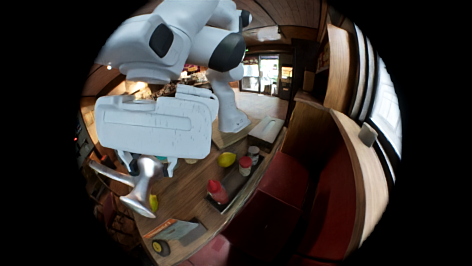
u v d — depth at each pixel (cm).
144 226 11.5
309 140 62.0
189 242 12.9
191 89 9.1
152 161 9.8
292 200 43.7
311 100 50.6
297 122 62.2
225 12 8.9
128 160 7.4
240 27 11.6
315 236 13.3
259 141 41.9
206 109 9.8
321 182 38.1
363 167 6.6
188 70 355.7
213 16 10.2
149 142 7.8
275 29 115.3
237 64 15.1
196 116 9.5
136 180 7.0
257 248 21.8
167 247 8.6
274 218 34.0
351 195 10.4
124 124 5.3
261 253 19.0
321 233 11.9
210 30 8.2
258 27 118.7
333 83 30.2
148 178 8.5
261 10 49.8
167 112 7.9
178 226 11.8
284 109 268.3
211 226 19.3
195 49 10.0
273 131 44.7
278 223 31.3
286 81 302.8
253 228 31.2
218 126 57.8
